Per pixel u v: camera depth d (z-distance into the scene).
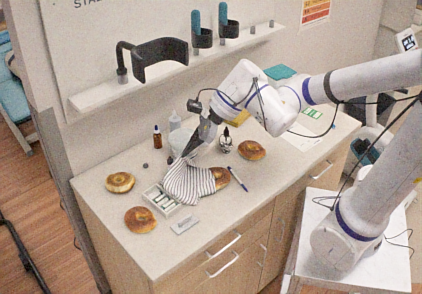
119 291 1.605
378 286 1.119
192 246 1.088
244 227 1.287
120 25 1.128
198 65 1.452
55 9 0.954
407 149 0.723
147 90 1.363
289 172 1.325
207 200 1.227
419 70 0.765
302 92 1.067
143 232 1.118
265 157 1.388
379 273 1.157
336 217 0.969
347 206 0.939
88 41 1.080
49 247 2.127
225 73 1.612
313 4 1.803
